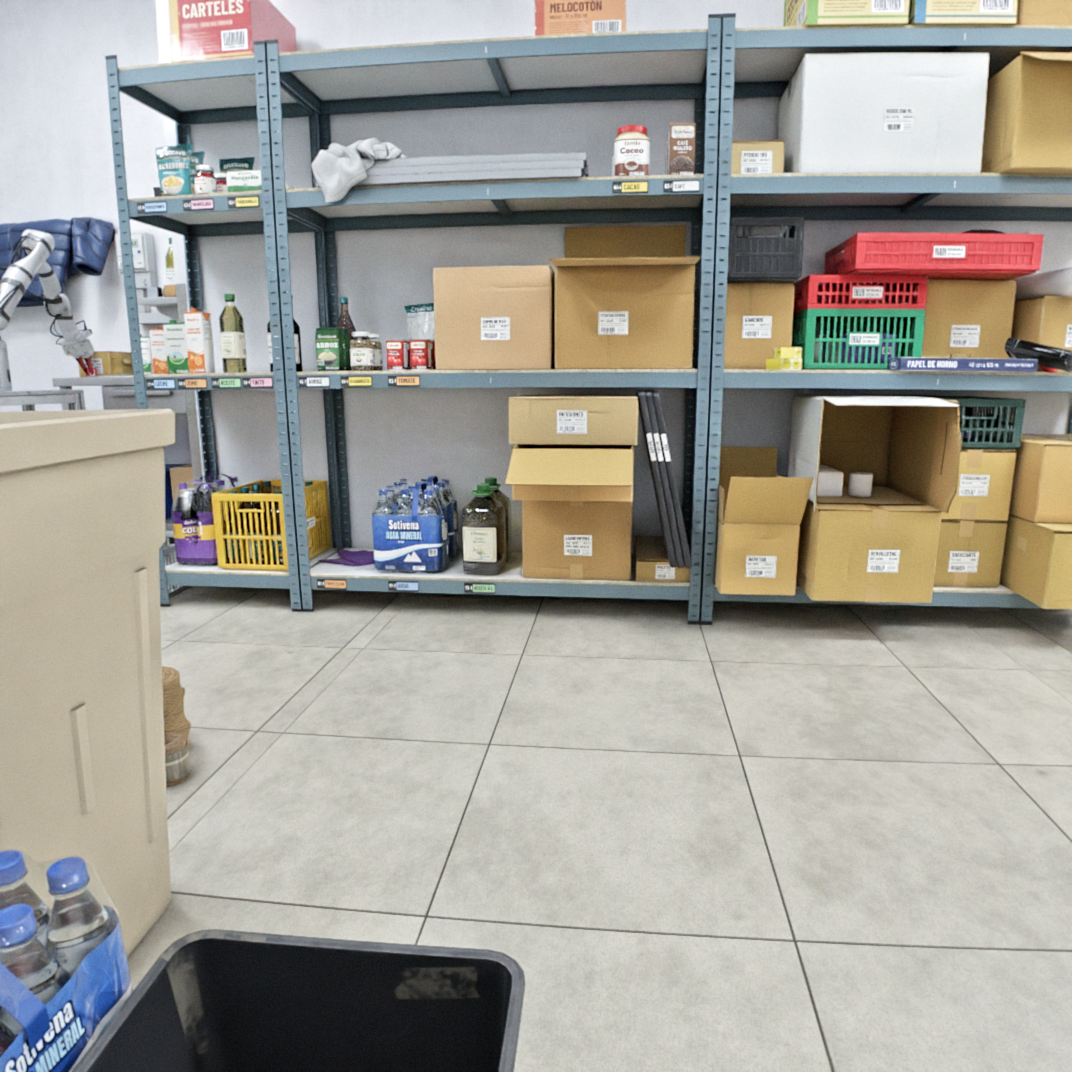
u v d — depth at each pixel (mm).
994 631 2553
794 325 2719
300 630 2602
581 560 2671
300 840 1407
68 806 939
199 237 2997
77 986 590
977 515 2505
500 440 3049
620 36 2272
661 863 1340
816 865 1327
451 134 2810
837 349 2602
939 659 2303
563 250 2861
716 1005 1024
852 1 2170
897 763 1680
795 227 2409
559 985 1064
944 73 2210
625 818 1482
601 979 1074
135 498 1030
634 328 2470
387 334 3003
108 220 3638
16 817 845
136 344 2650
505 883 1288
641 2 2639
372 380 2593
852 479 2556
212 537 2870
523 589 2701
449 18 2719
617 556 2655
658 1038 972
